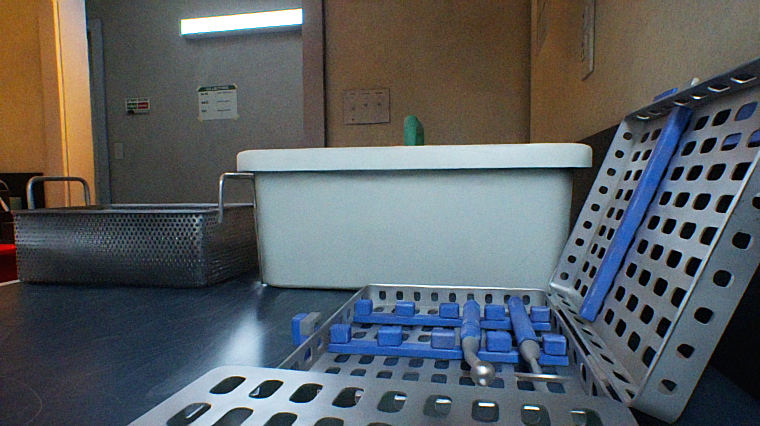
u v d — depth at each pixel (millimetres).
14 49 1934
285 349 296
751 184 159
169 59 3248
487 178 416
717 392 230
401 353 277
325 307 394
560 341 259
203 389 160
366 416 140
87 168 2015
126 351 295
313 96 1673
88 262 483
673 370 168
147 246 473
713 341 165
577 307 329
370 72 1642
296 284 460
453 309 332
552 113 1028
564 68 873
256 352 291
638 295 240
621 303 257
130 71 3317
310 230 450
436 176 424
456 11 1567
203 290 461
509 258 422
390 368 261
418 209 430
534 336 263
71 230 484
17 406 224
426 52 1597
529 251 418
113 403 225
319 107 1671
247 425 136
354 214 441
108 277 480
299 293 445
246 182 3200
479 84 1570
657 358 168
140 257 472
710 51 308
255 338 317
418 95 1614
